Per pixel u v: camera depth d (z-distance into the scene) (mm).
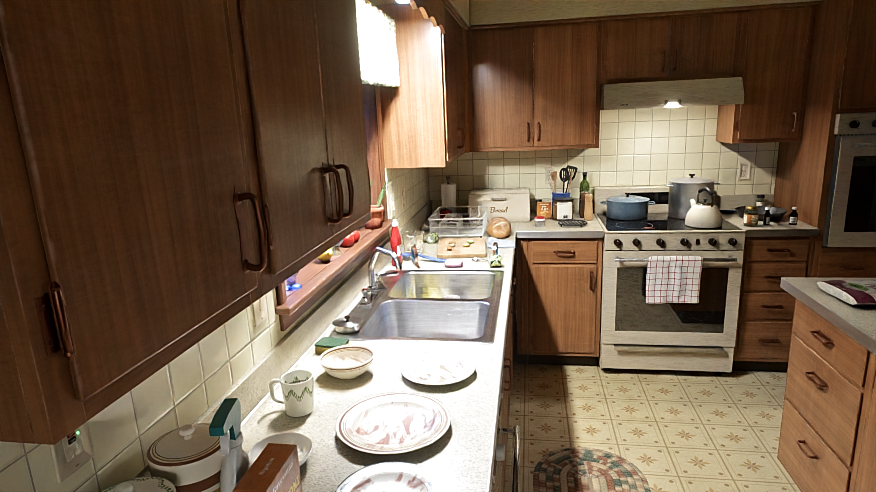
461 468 1164
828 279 2242
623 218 3516
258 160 846
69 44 489
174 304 633
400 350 1756
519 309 3521
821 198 3076
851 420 1863
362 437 1274
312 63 1038
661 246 3222
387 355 1724
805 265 3165
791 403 2314
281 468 880
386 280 2491
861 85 2905
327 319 1955
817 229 3086
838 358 1941
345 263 2058
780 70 3206
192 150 667
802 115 3253
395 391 1499
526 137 3532
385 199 2780
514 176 3912
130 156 564
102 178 527
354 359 1664
